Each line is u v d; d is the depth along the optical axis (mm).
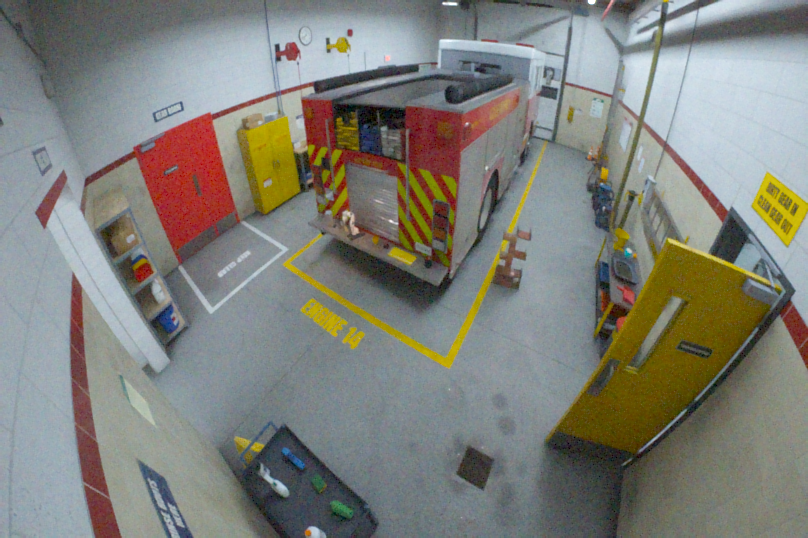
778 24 699
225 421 2501
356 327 3500
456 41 5893
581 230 5083
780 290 750
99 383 733
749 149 1148
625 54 6195
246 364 3046
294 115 5976
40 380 374
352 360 3147
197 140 4172
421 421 2619
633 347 1433
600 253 4069
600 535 1643
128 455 652
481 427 2539
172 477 895
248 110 4920
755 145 1077
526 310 3629
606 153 7593
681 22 2368
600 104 7919
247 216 5688
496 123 3590
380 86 3939
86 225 1752
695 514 917
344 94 3377
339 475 2229
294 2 4827
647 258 3022
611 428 1860
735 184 1319
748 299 890
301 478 1563
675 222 2364
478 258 4464
